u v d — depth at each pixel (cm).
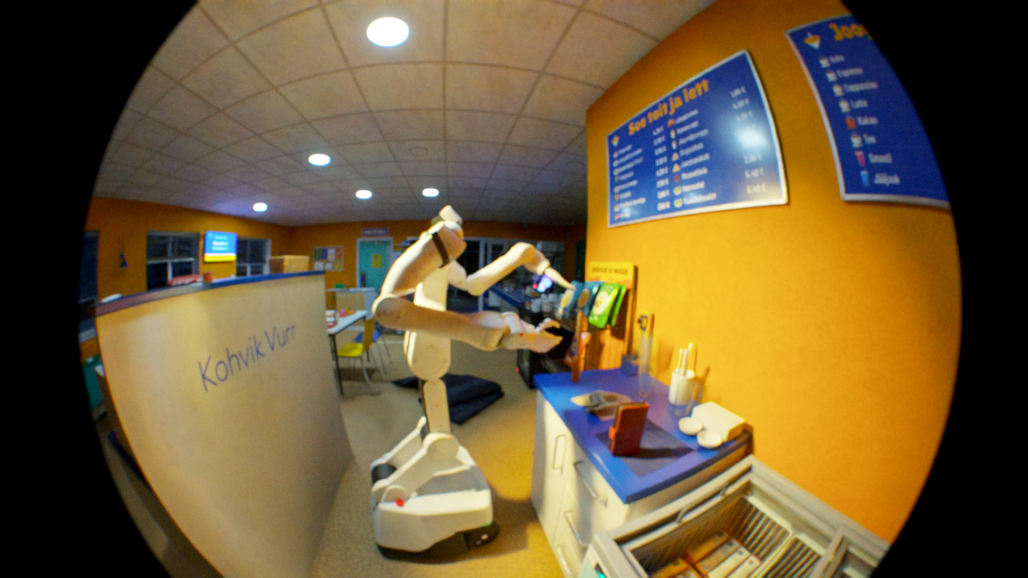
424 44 94.7
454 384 266.4
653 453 62.7
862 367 26.9
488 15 77.7
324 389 135.1
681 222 99.1
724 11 38.4
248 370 66.9
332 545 79.8
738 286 73.5
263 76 68.7
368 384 256.4
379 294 1089.4
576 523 75.0
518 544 105.8
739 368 71.8
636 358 126.4
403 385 291.8
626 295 142.1
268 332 83.5
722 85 59.3
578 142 230.3
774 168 51.2
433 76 126.9
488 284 130.2
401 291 70.9
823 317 41.6
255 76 64.4
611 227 152.4
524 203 517.5
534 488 125.6
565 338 302.4
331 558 71.3
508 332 80.0
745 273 70.2
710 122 71.5
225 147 117.6
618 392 103.1
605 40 90.6
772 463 50.5
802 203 45.0
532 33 91.7
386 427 205.0
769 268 60.5
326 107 133.0
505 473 165.2
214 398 44.7
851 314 32.0
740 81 50.9
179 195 140.4
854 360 29.9
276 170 215.4
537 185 389.8
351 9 53.2
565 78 131.3
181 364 31.8
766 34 29.2
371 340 280.9
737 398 71.0
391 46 90.4
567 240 807.5
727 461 59.8
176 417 25.0
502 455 185.3
